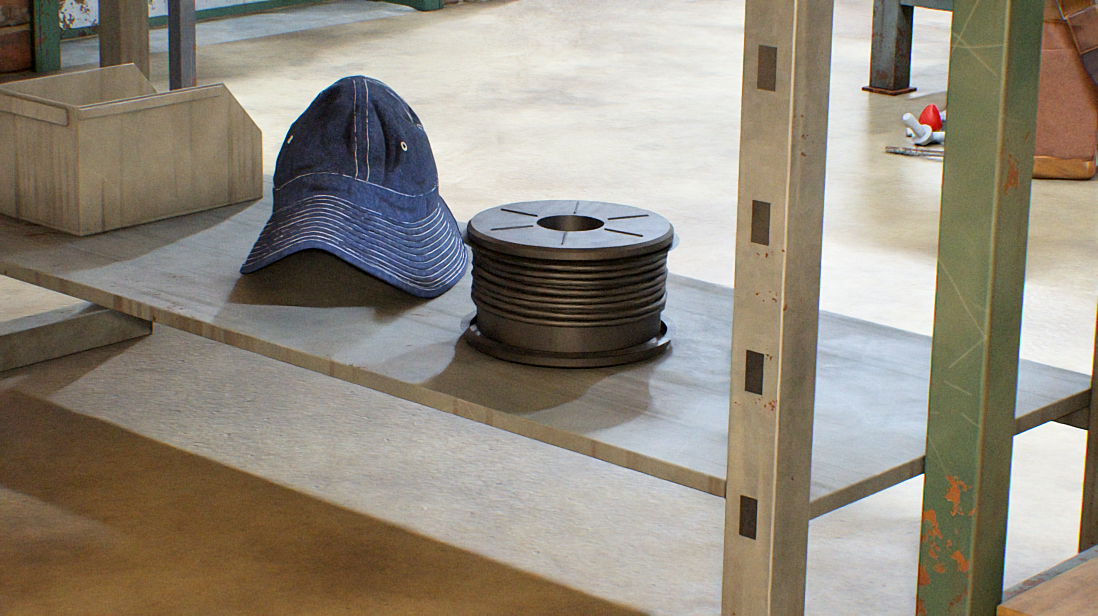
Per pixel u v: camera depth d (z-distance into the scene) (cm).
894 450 193.8
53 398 271.6
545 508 242.9
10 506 240.7
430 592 222.6
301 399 272.9
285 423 265.3
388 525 237.9
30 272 238.5
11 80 434.2
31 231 251.4
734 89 438.1
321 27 488.3
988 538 162.3
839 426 199.0
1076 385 210.1
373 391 276.0
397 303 229.5
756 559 174.5
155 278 235.9
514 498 245.3
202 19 494.4
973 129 155.3
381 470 252.2
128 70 267.6
